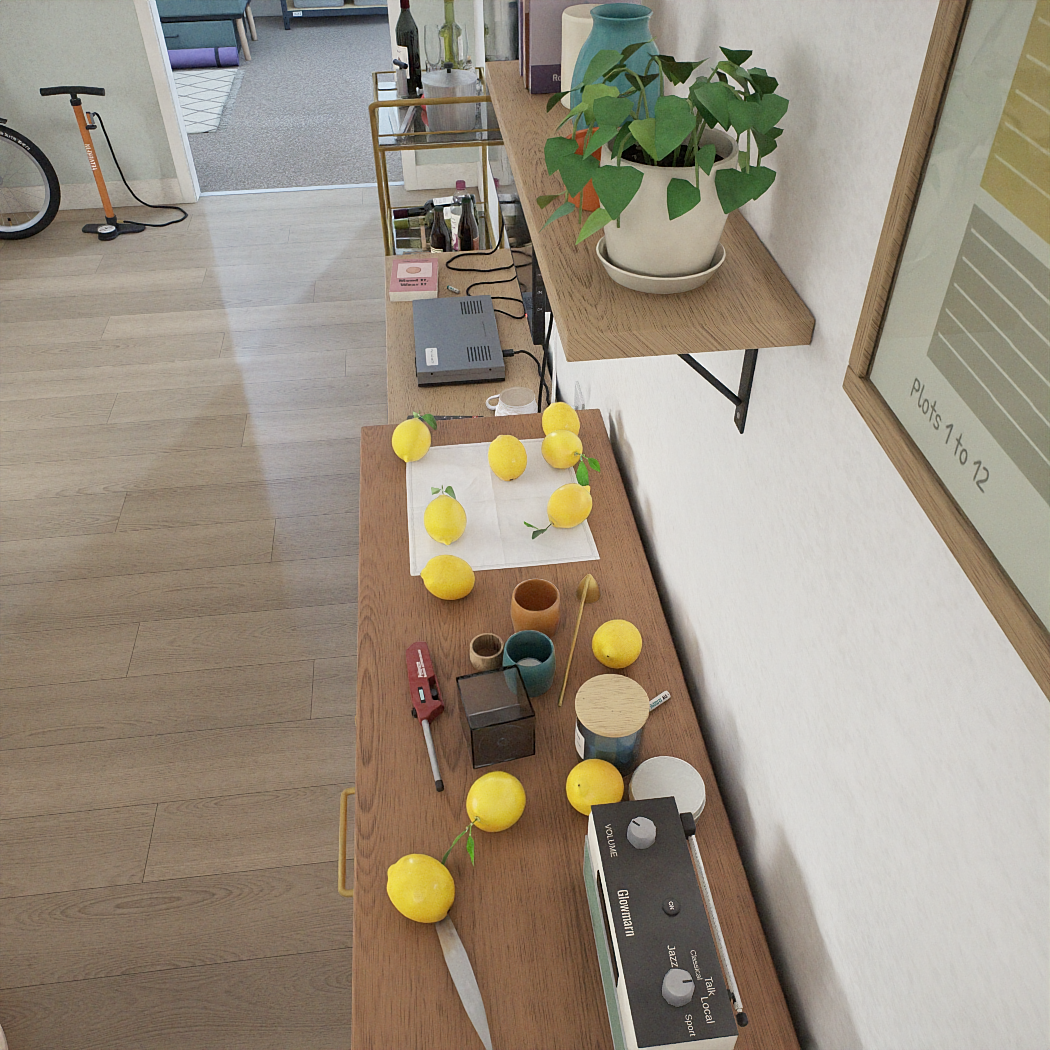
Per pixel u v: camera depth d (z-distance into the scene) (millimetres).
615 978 840
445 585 1290
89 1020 1699
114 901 1865
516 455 1492
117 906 1857
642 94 747
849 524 729
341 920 1832
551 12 1110
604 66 738
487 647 1263
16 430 3054
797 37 748
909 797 669
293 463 2909
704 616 1170
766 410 890
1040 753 513
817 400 770
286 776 2075
